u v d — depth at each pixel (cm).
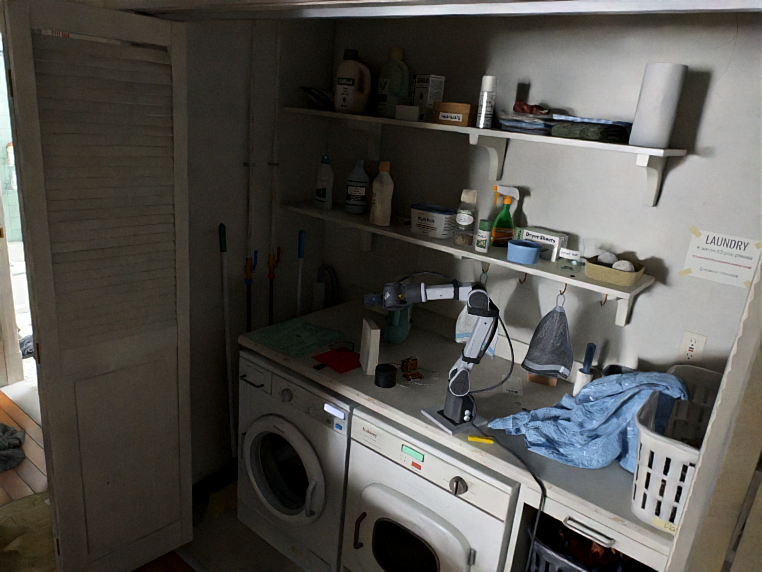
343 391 197.6
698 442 166.4
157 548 229.0
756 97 165.9
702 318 185.6
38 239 166.4
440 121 203.7
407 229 229.0
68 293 178.2
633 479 160.2
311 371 207.0
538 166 210.4
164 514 227.3
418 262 252.6
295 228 270.2
